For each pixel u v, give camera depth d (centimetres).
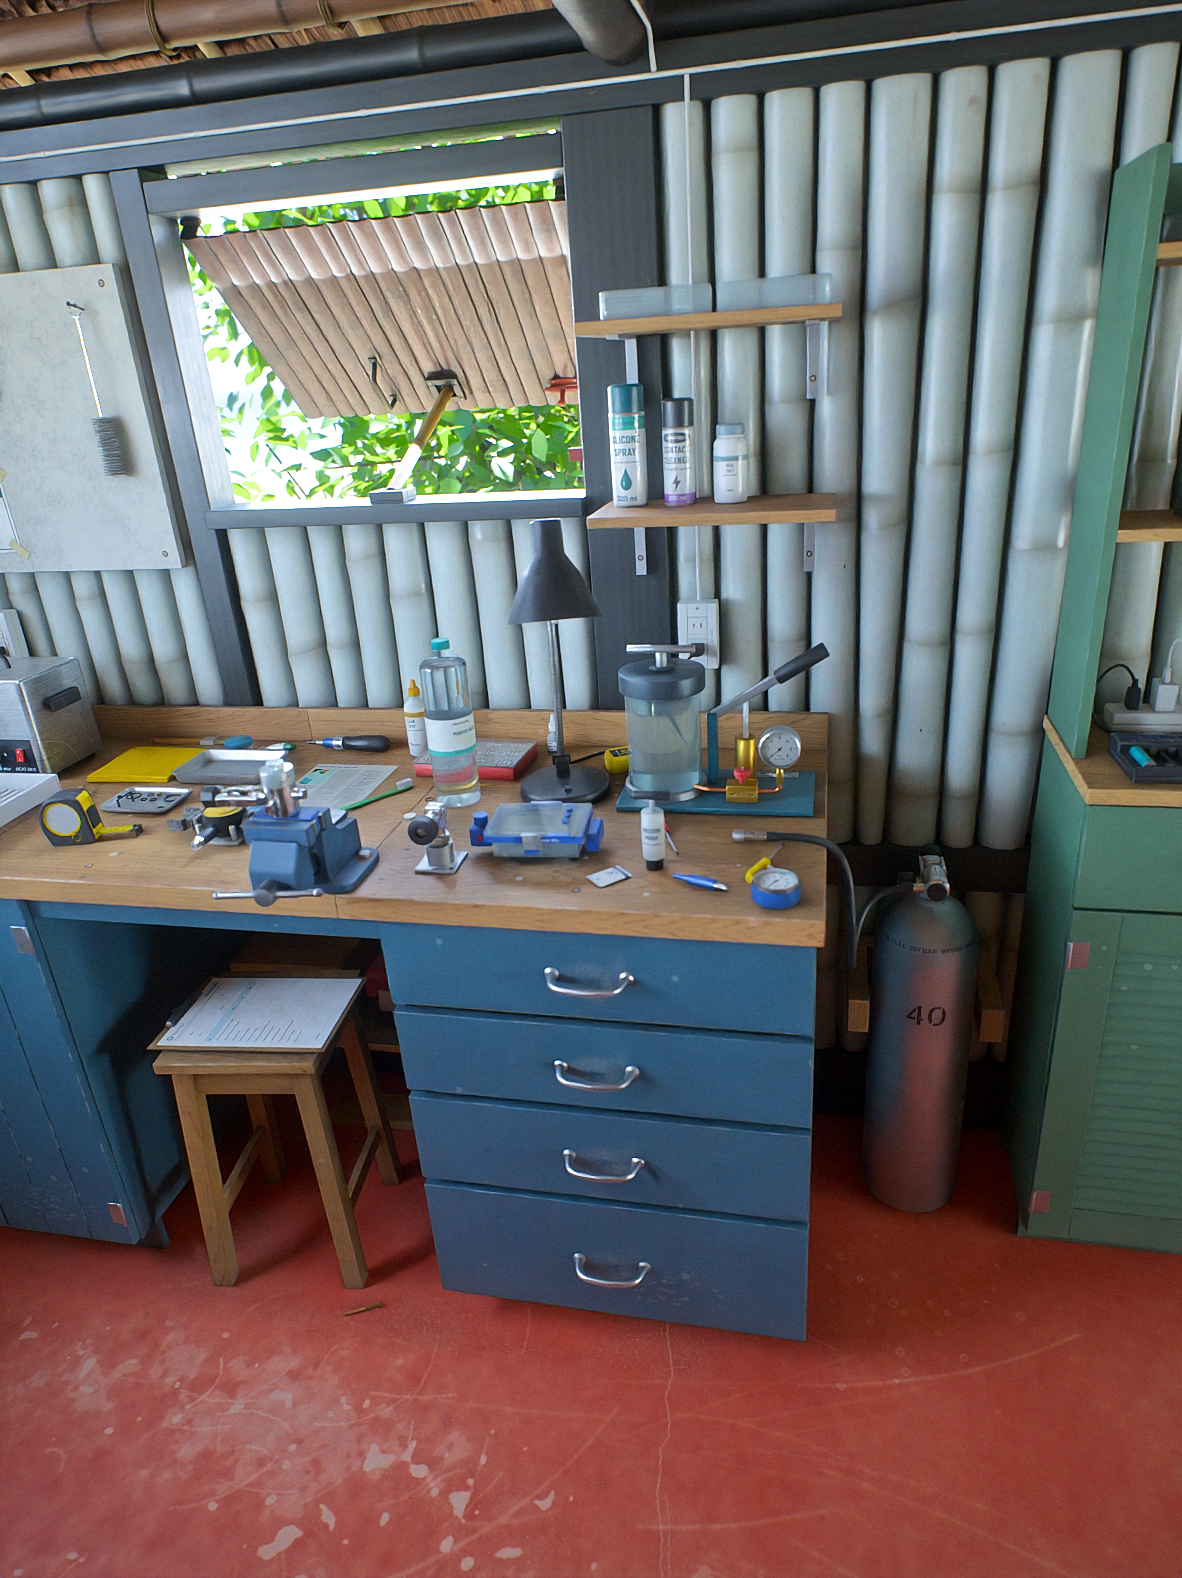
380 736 195.3
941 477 163.2
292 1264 190.7
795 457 166.9
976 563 167.6
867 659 178.5
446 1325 176.4
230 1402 165.5
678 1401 160.9
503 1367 168.3
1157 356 150.6
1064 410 155.9
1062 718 162.1
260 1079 169.6
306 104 159.7
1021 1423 154.3
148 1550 145.1
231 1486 152.8
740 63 144.8
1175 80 142.8
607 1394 162.8
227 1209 186.2
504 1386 165.2
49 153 170.3
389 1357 171.4
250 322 197.3
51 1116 177.7
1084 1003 158.3
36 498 196.6
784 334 159.7
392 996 149.7
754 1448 153.3
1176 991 154.5
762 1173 148.6
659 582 179.2
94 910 157.8
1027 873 187.1
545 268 178.0
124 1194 184.5
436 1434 158.4
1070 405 155.4
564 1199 160.0
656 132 154.7
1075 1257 181.4
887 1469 149.2
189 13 161.2
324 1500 150.1
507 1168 159.3
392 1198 204.6
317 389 214.3
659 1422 157.9
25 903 159.6
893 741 190.8
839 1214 193.7
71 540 198.8
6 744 189.2
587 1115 151.2
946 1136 185.9
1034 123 142.3
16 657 200.0
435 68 156.3
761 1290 158.5
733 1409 159.2
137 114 165.6
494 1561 140.9
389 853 154.2
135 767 193.4
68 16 165.3
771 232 155.1
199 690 210.3
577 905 135.7
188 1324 179.9
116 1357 174.6
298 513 185.3
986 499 163.2
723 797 162.6
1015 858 186.4
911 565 171.8
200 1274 189.9
